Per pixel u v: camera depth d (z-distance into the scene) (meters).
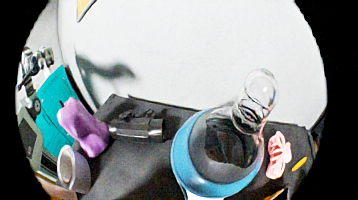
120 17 0.163
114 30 0.195
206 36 0.149
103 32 0.206
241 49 0.133
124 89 0.356
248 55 0.133
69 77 0.774
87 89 0.589
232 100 0.214
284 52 0.068
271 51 0.094
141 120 0.150
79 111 0.104
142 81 0.289
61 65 0.414
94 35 0.222
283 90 0.116
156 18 0.152
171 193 0.090
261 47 0.105
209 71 0.194
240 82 0.177
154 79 0.267
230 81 0.187
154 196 0.086
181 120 0.191
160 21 0.155
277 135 0.081
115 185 0.093
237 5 0.075
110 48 0.244
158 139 0.136
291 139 0.065
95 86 0.469
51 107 0.342
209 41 0.153
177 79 0.240
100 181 0.090
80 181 0.056
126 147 0.154
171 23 0.153
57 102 0.430
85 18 0.165
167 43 0.186
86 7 0.111
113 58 0.268
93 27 0.196
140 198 0.081
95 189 0.071
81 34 0.230
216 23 0.123
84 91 0.679
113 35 0.208
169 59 0.211
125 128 0.141
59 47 0.420
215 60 0.173
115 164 0.125
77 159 0.086
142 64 0.247
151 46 0.203
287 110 0.127
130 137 0.139
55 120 0.388
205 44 0.160
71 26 0.197
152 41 0.193
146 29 0.176
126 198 0.076
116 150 0.148
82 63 0.378
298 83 0.064
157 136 0.135
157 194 0.089
